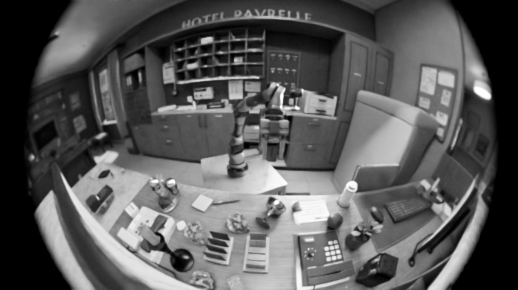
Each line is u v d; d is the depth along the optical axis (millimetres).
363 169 594
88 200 236
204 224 448
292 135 1651
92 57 1092
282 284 257
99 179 483
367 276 174
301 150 1743
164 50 1500
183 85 1806
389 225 363
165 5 1041
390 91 1205
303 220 483
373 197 543
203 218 473
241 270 301
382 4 637
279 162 1964
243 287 239
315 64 1574
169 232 376
